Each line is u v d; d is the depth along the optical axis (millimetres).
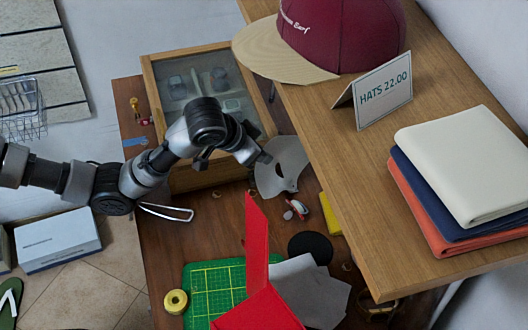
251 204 796
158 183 1066
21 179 1031
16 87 1643
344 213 575
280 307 684
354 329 1026
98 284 2046
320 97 691
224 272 1095
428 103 688
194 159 999
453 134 556
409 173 557
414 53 753
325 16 673
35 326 1934
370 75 629
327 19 674
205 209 1199
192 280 1082
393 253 544
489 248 550
